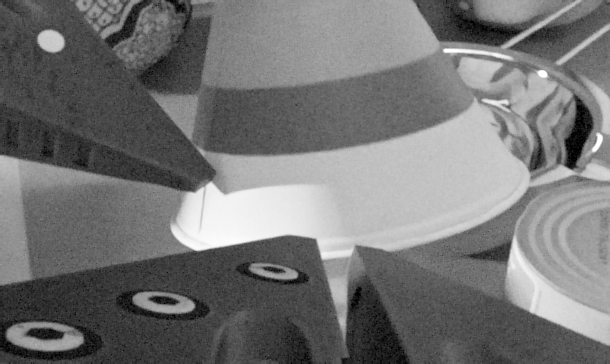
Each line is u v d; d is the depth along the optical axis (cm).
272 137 14.4
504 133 44.8
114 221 43.5
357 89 14.2
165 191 45.8
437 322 8.7
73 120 13.7
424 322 8.6
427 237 14.2
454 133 14.9
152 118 14.4
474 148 15.1
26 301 7.1
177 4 53.4
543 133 42.9
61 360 6.0
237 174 14.8
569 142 40.8
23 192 45.9
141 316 7.2
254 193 14.6
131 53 52.3
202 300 8.0
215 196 15.2
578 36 62.4
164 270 8.9
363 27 14.3
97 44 14.1
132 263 8.9
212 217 15.3
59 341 6.2
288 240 11.6
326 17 14.2
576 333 9.2
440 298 9.7
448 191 14.6
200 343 6.8
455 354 7.9
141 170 14.6
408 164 14.3
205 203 15.5
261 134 14.5
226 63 14.9
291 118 14.3
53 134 14.0
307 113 14.2
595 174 34.9
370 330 9.4
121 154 14.1
